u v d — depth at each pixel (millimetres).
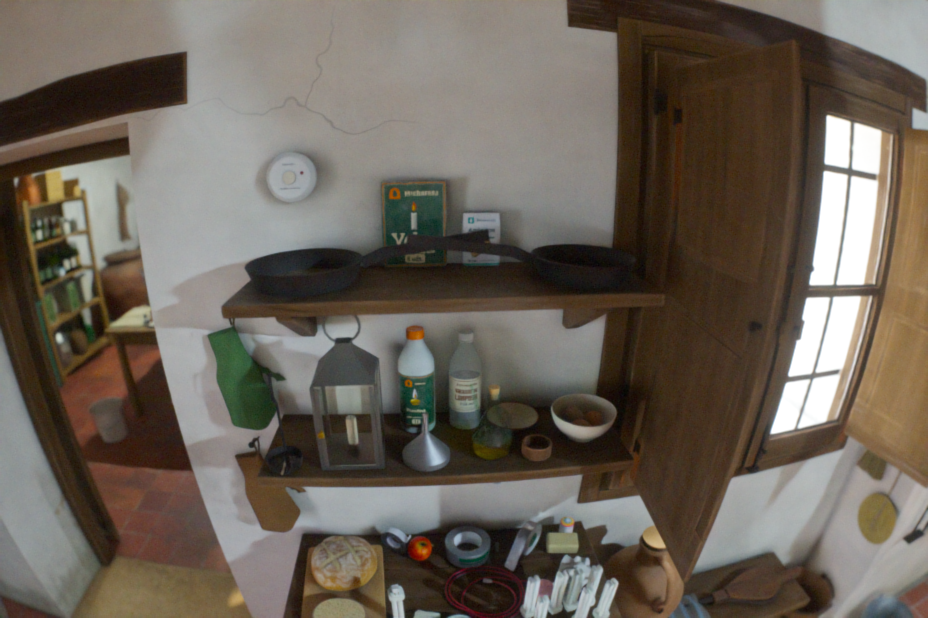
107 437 2973
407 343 1040
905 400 1003
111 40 837
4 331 1461
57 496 1694
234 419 1072
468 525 1315
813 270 1040
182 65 874
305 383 1136
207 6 839
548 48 913
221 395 1136
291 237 1019
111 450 2901
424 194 972
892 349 1061
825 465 1378
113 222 5330
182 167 951
